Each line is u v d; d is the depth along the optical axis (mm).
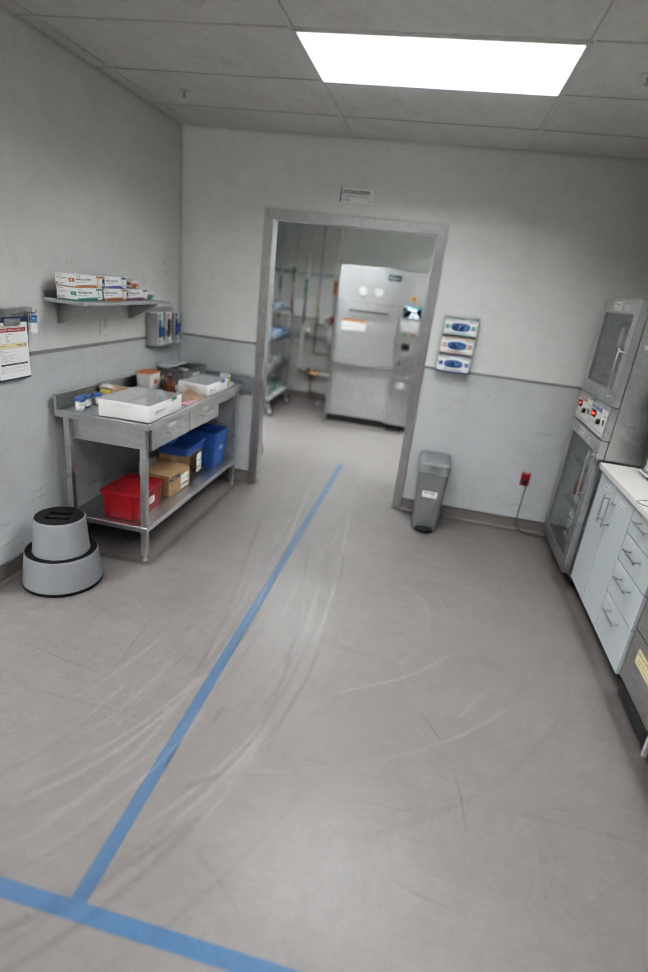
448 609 3283
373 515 4511
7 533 3010
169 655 2621
